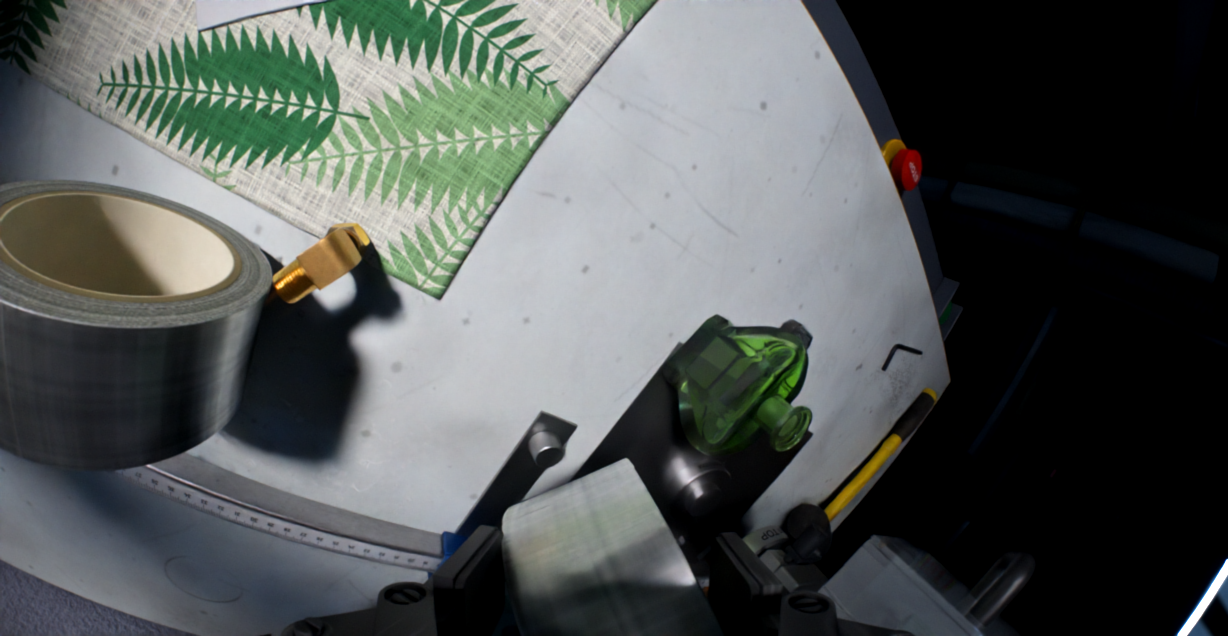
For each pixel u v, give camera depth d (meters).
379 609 0.059
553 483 0.256
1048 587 1.624
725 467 0.333
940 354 0.474
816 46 0.193
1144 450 1.409
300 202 0.129
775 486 0.397
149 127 0.084
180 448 0.076
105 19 0.054
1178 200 0.662
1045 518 1.863
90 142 0.071
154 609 0.152
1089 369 1.976
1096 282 1.719
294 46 0.102
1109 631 1.133
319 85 0.113
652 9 0.152
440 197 0.154
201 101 0.092
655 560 0.094
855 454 0.468
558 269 0.193
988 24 0.664
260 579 0.187
